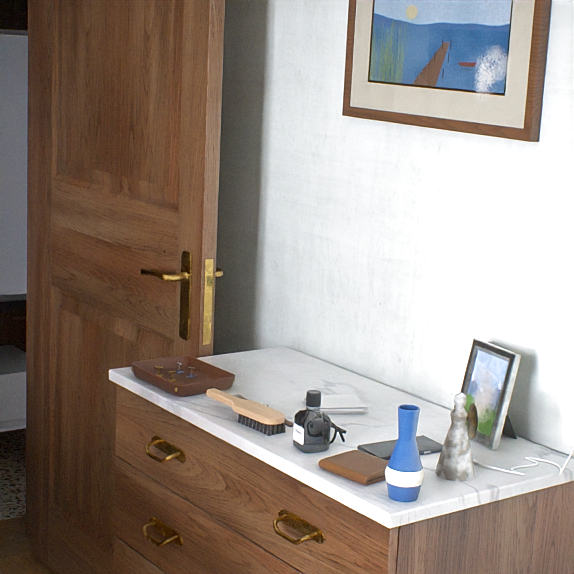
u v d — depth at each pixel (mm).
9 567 3600
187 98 2760
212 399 2453
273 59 2887
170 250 2875
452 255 2440
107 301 3159
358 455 2107
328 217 2761
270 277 2967
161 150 2881
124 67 2997
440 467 2071
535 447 2253
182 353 2865
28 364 3705
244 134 3011
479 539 2047
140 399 2558
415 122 2459
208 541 2375
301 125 2817
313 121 2779
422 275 2517
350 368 2737
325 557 2064
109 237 3122
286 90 2854
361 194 2658
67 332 3378
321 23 2727
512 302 2315
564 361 2221
